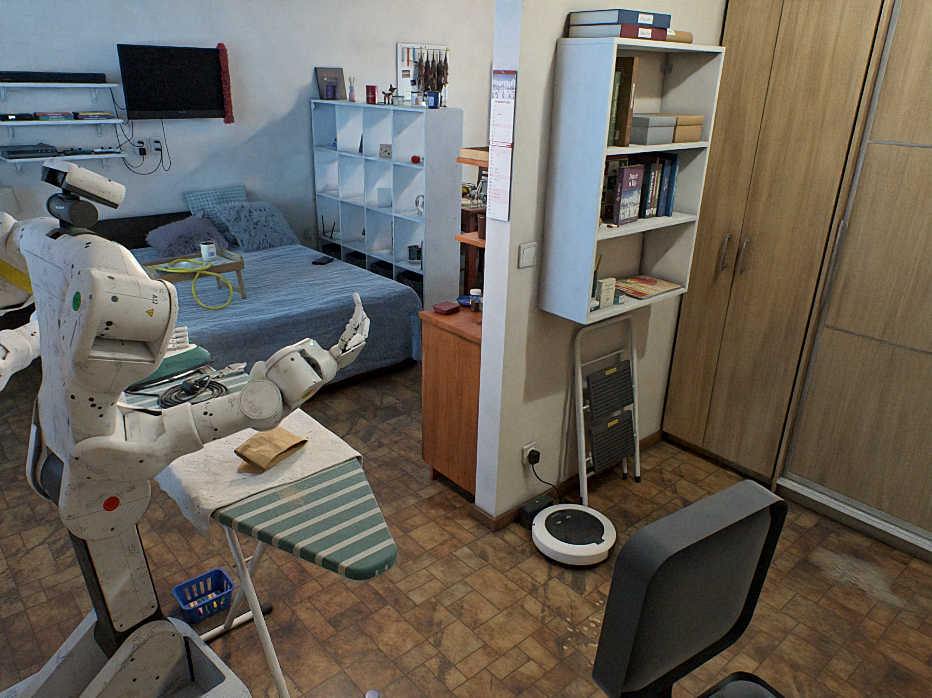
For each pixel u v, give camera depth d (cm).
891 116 243.7
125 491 129.4
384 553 127.9
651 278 286.2
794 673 215.7
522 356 258.5
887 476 272.9
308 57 536.9
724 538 128.2
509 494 279.9
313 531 133.5
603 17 210.5
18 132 427.1
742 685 150.4
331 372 135.6
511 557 264.2
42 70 425.8
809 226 270.2
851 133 252.4
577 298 239.8
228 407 124.8
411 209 506.0
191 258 387.4
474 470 286.1
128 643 143.4
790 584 254.0
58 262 113.4
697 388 326.1
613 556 266.3
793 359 287.4
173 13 464.7
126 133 466.8
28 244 122.5
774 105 269.7
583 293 237.2
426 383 298.3
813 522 290.3
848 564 265.4
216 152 511.7
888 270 255.7
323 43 541.6
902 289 253.7
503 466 271.4
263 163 538.5
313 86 546.8
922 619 239.0
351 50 559.2
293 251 490.9
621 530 281.7
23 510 284.0
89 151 438.3
